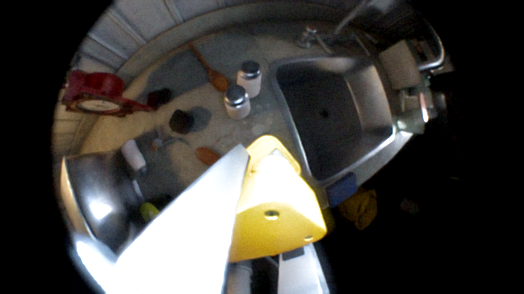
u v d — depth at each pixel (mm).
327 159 483
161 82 277
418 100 285
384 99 381
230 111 250
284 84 481
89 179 112
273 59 310
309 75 450
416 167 1146
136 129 278
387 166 1499
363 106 522
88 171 114
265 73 311
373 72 370
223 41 287
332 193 326
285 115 325
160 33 183
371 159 378
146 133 285
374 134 489
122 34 88
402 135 404
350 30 326
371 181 1462
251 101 314
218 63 294
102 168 172
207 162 304
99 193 137
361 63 386
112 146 263
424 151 931
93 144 237
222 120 311
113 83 118
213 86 289
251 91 268
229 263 421
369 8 167
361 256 1707
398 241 2126
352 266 1716
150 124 285
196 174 314
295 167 86
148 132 286
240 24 281
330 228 1438
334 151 527
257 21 286
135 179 289
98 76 73
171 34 200
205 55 286
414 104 318
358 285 2132
